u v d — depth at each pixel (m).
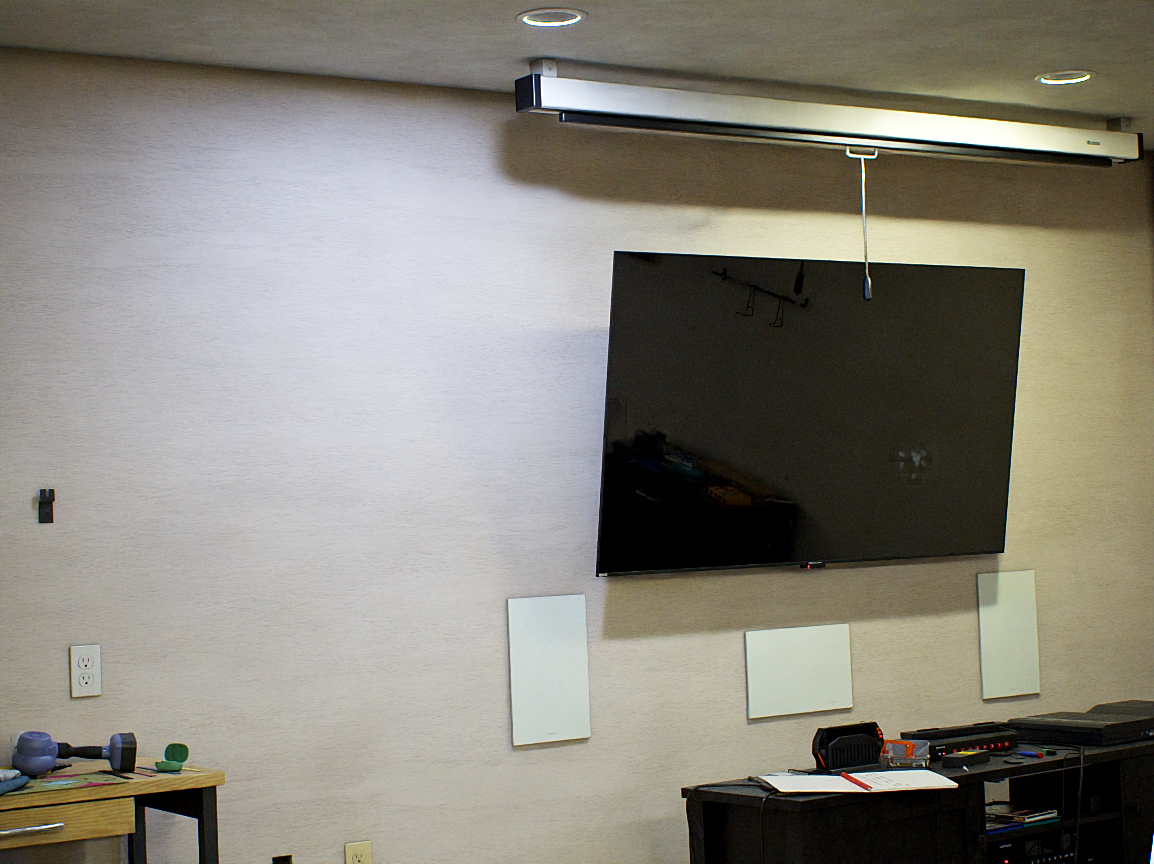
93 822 4.317
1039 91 5.789
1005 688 6.386
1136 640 6.725
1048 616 6.514
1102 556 6.660
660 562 5.593
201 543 4.981
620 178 5.707
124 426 4.891
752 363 5.689
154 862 4.875
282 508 5.102
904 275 5.954
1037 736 5.856
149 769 4.562
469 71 5.241
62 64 4.855
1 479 4.725
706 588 5.794
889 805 5.079
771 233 5.987
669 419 5.557
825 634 6.008
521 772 5.435
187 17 4.574
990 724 5.682
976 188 6.441
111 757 4.514
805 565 5.871
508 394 5.474
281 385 5.118
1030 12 4.838
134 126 4.944
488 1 4.536
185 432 4.974
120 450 4.883
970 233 6.417
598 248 5.655
